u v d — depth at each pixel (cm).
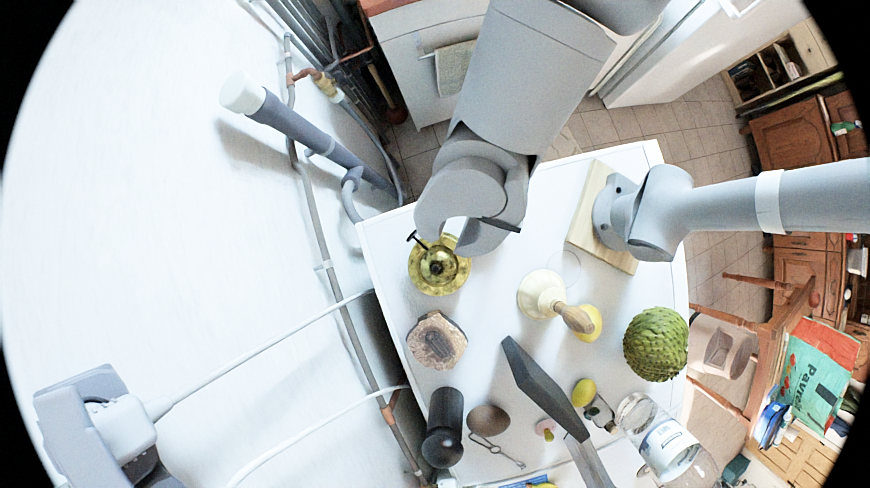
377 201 86.8
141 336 9.8
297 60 44.8
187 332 14.2
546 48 7.5
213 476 10.4
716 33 29.6
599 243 34.3
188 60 14.9
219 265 19.9
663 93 85.2
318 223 36.8
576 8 6.8
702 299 111.2
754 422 42.8
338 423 30.0
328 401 30.1
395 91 118.4
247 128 27.1
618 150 34.3
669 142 105.6
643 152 33.8
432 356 37.9
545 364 38.6
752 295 104.2
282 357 25.2
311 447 23.0
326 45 56.8
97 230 7.1
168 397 7.8
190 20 13.2
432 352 37.9
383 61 113.9
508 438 40.5
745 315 106.3
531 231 37.0
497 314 38.6
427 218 19.6
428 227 21.0
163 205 13.8
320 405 28.2
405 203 123.3
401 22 45.4
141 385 8.4
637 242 24.3
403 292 39.5
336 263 46.2
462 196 16.0
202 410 12.8
